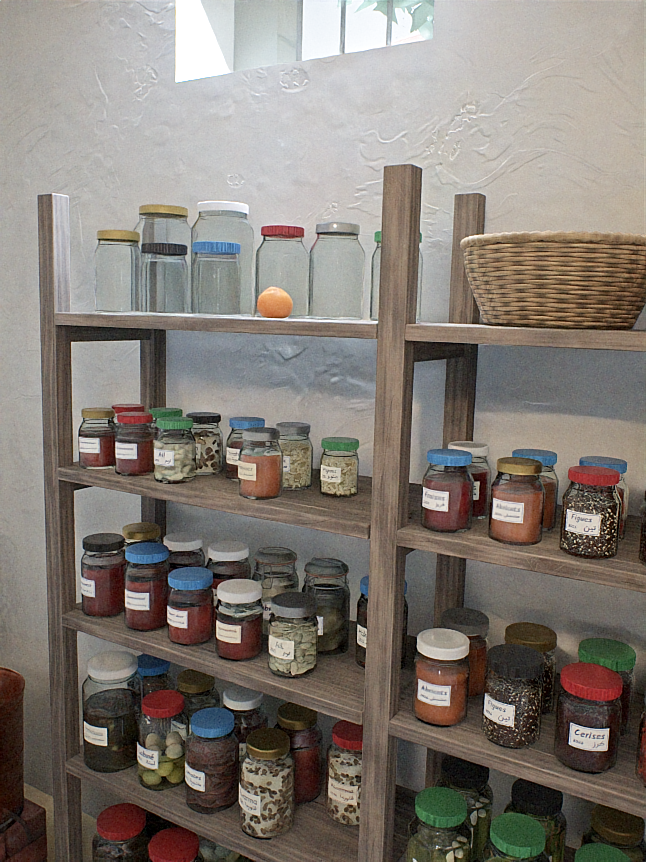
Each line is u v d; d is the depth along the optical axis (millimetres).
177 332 1738
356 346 1507
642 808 988
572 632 1348
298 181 1534
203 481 1413
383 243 1093
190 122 1656
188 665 1375
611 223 1243
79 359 1911
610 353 1265
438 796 1233
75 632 1579
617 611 1304
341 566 1374
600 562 1003
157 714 1480
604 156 1237
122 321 1367
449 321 1339
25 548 2100
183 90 1657
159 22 1671
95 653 1999
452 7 1337
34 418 2023
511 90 1301
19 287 1998
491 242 1042
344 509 1239
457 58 1343
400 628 1180
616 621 1306
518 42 1286
